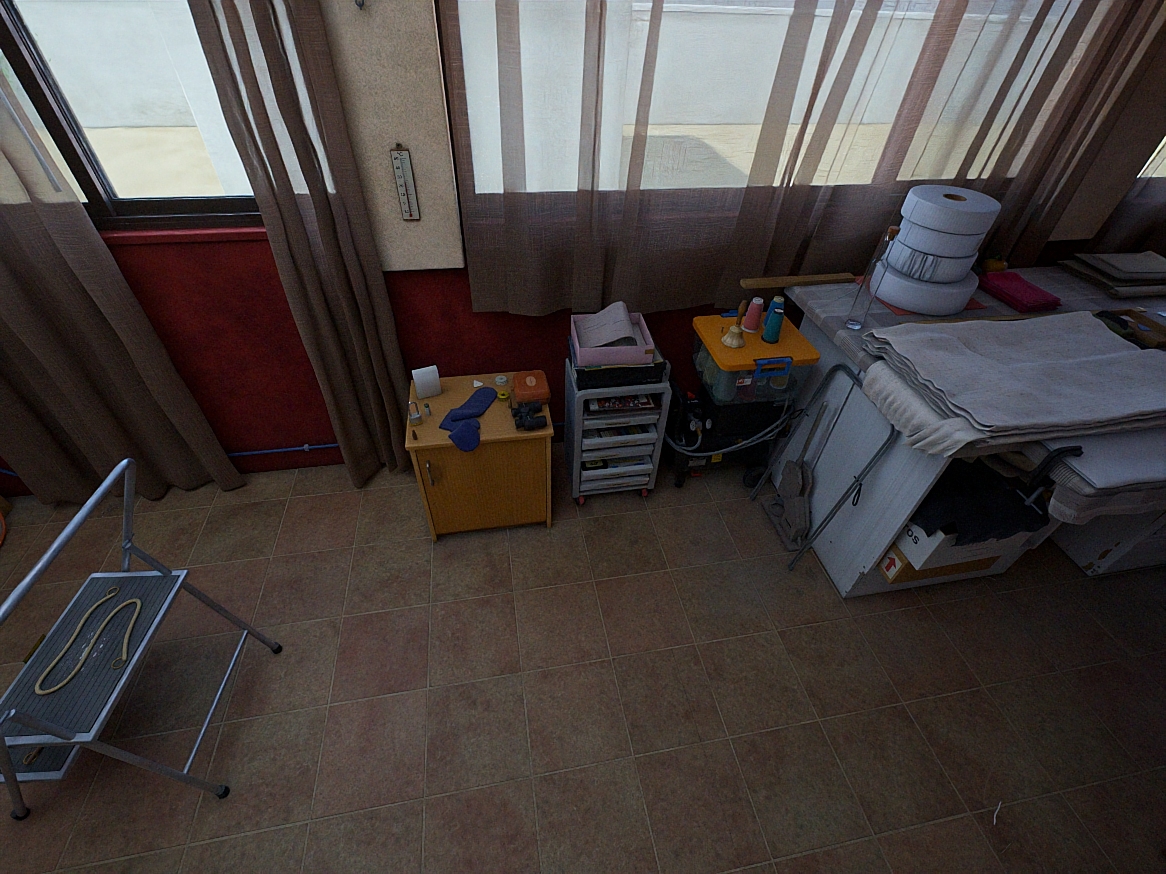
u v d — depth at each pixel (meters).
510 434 1.806
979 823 1.486
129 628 1.327
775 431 2.150
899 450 1.649
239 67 1.313
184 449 2.154
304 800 1.471
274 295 1.856
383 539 2.128
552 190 1.708
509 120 1.545
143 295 1.777
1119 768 1.602
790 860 1.410
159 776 1.501
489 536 2.157
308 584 1.967
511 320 2.092
